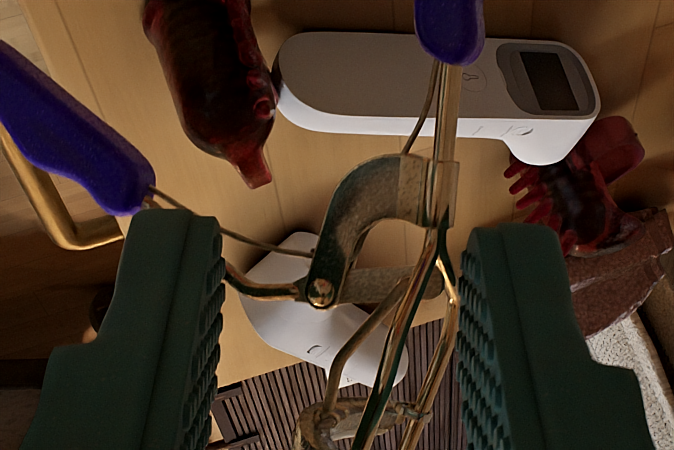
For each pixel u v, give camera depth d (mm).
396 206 165
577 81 486
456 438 1457
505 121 459
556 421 127
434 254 162
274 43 442
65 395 128
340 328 583
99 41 414
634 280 624
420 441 1429
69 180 1885
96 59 421
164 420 126
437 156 162
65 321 2239
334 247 168
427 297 165
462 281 168
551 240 160
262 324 551
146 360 133
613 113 554
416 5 160
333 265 168
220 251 163
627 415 129
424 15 159
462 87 456
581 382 133
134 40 419
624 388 133
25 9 391
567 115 472
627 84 537
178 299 144
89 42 413
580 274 610
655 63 530
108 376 130
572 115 473
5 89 179
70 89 430
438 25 159
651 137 583
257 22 430
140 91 442
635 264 618
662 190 634
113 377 130
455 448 1485
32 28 400
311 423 167
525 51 482
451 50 158
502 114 457
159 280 147
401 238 593
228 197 517
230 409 1188
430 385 184
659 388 709
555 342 139
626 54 517
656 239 622
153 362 133
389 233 585
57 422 124
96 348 134
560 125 473
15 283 2082
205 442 153
